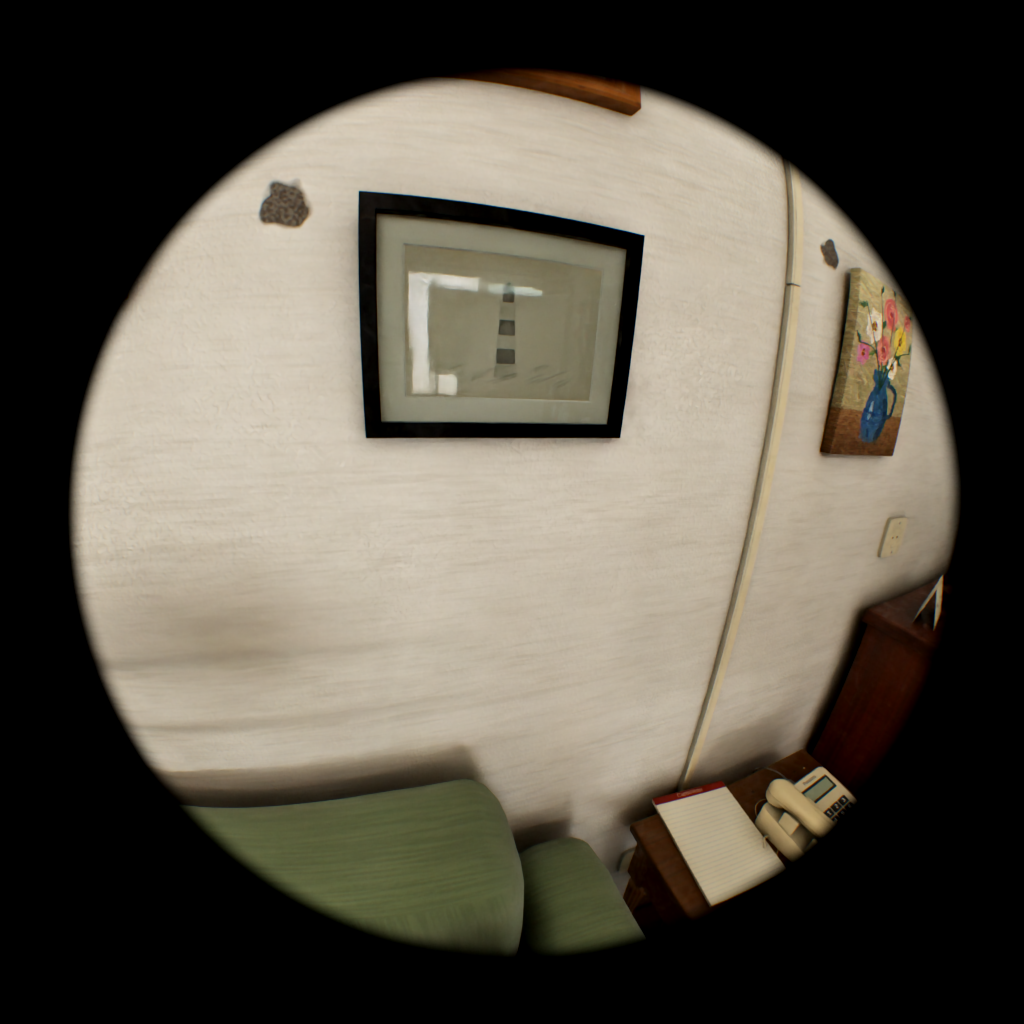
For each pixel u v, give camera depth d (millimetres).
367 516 378
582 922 414
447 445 381
